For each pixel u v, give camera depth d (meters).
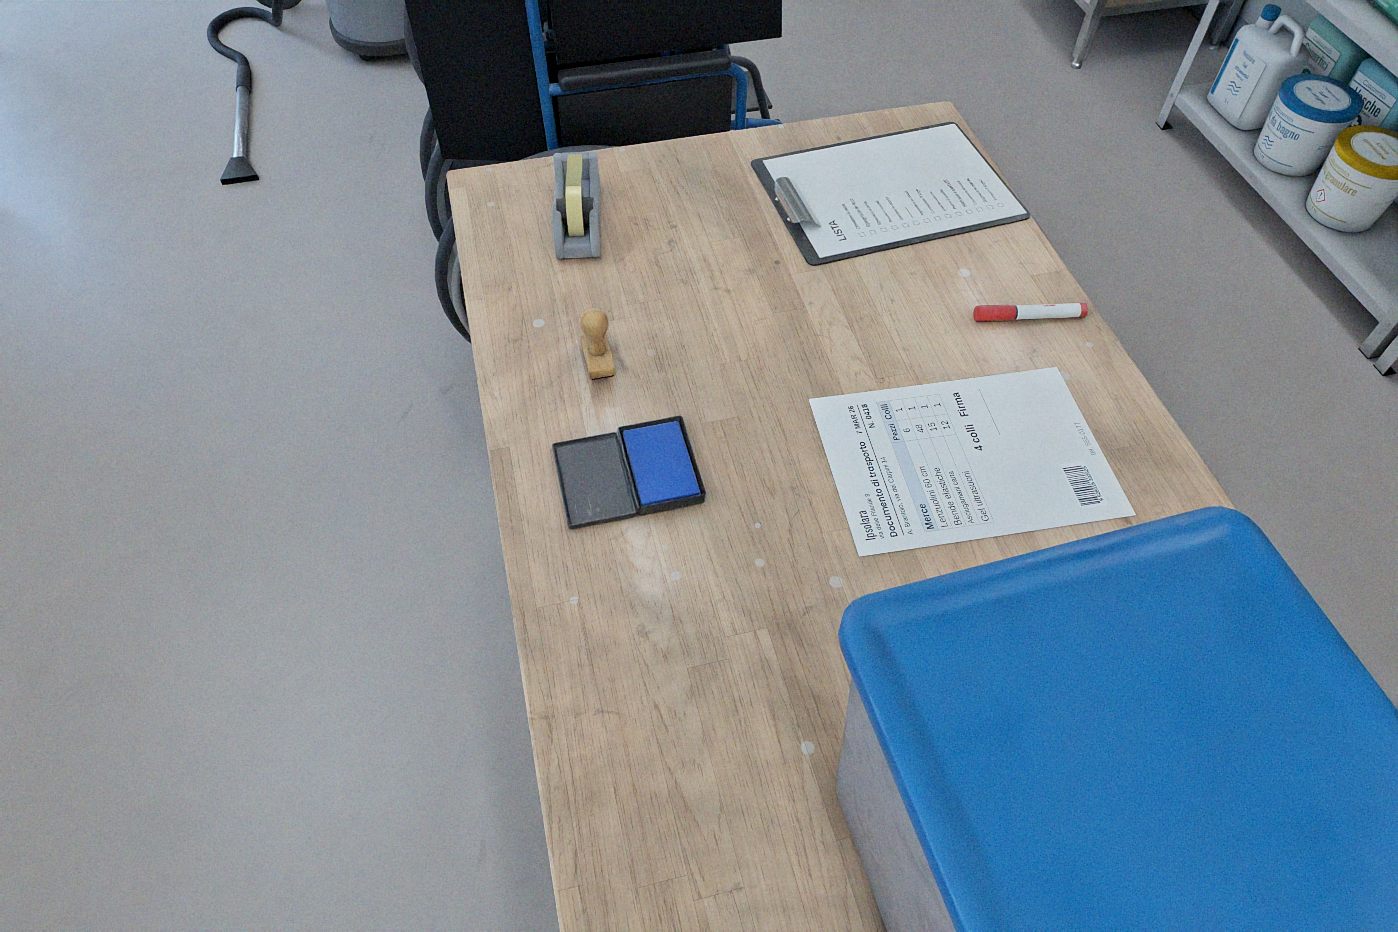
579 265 1.220
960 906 0.515
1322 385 2.297
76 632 1.872
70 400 2.221
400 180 2.718
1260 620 0.624
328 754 1.735
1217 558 0.652
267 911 1.578
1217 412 2.242
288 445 2.151
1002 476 1.029
